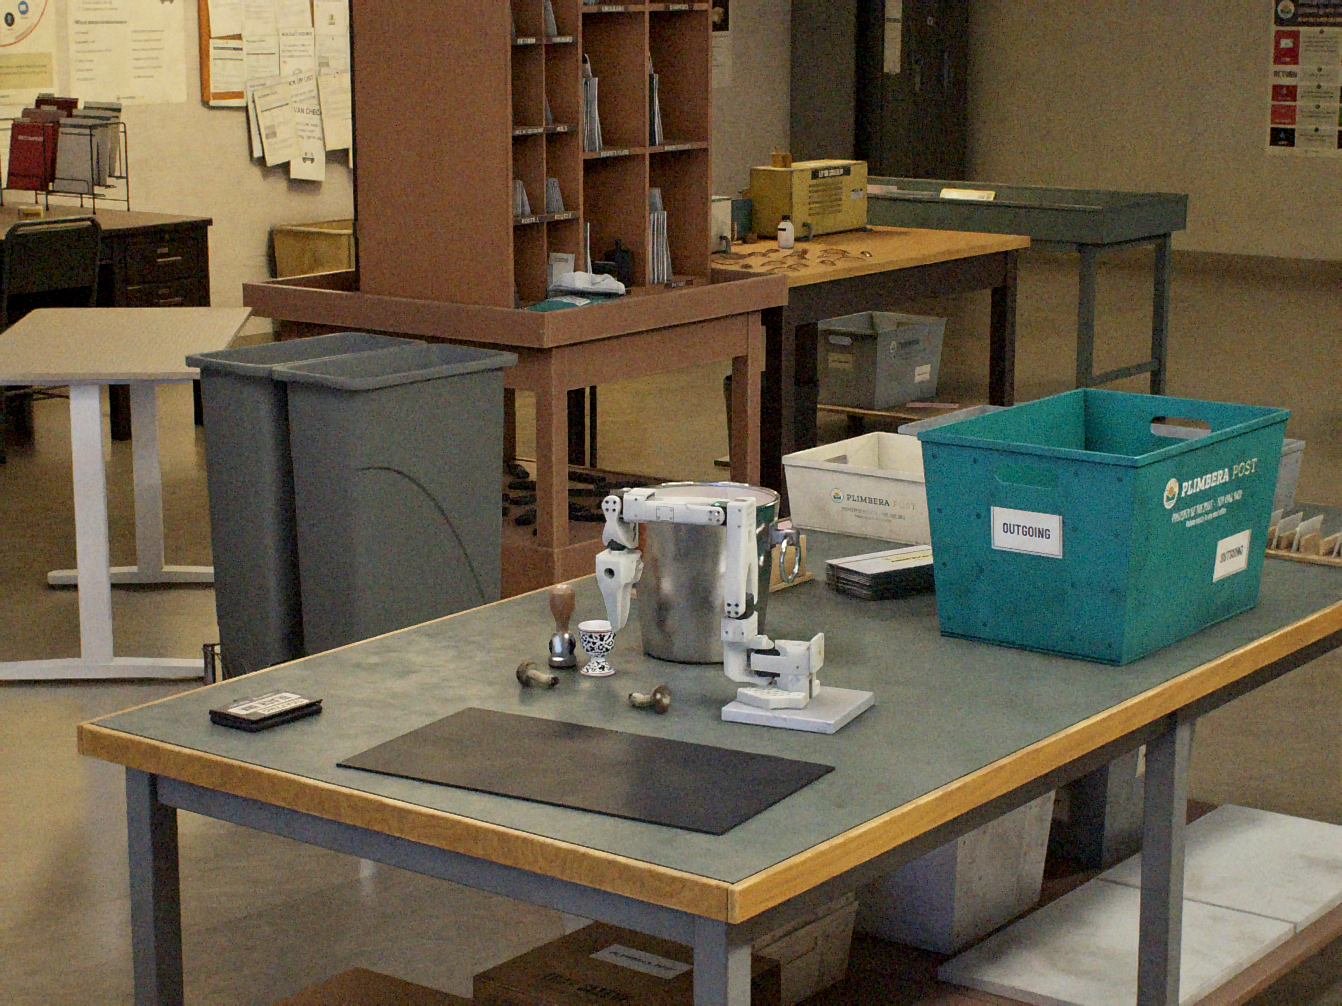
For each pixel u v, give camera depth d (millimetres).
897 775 3072
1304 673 6563
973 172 15920
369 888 5041
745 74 14530
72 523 8307
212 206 11491
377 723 3281
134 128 11087
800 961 3839
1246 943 4043
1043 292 14086
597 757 3129
